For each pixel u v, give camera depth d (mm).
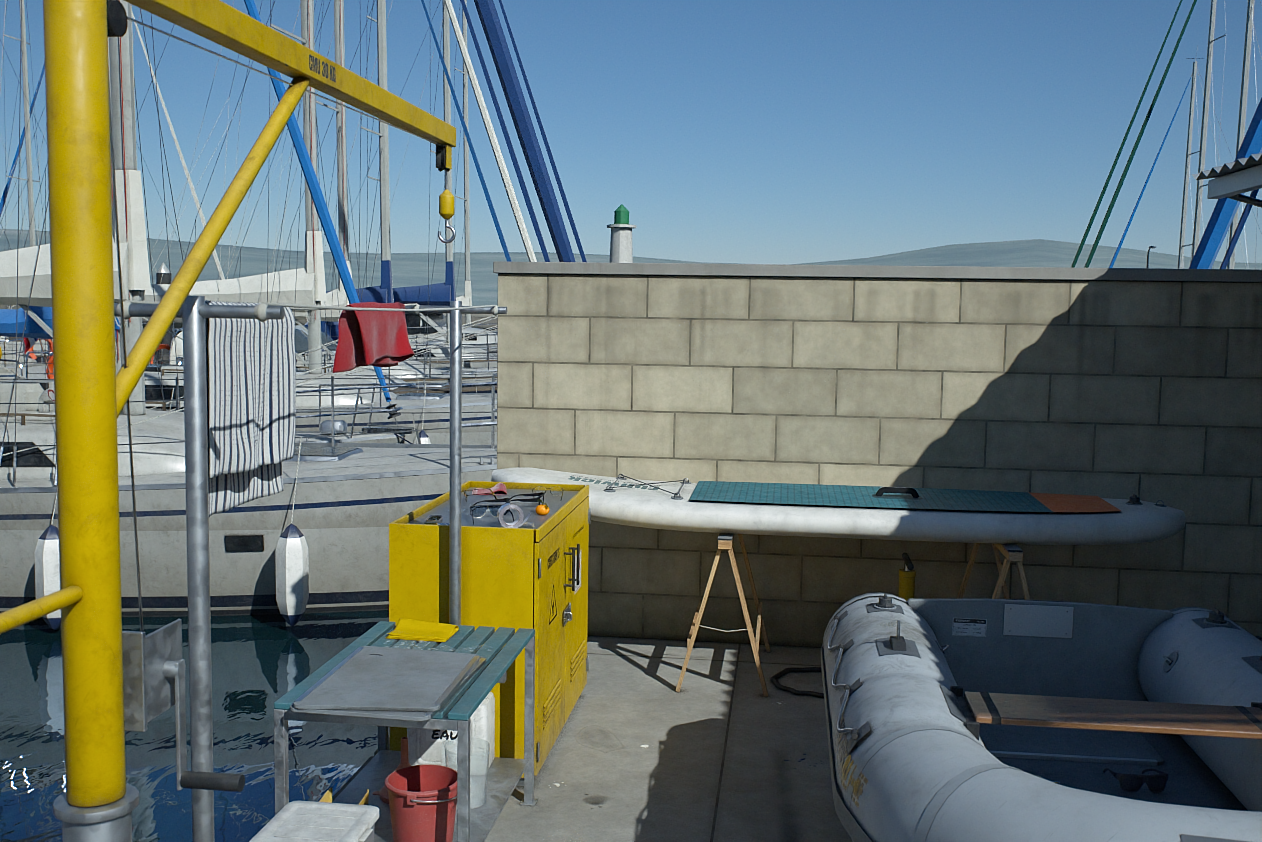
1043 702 3097
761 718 5180
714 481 6088
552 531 4547
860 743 2912
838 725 3135
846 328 6103
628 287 6229
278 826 3155
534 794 4341
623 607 6388
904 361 6081
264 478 3073
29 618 1700
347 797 3891
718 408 6226
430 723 3355
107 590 1846
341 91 2782
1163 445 5953
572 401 6323
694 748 4816
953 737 2746
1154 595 6025
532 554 4306
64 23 1748
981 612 4048
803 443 6185
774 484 6018
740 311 6165
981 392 6045
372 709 3317
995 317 6003
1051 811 2287
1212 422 5913
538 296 6296
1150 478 5976
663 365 6243
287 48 2478
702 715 5206
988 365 6028
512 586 4327
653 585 6356
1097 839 2184
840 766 2948
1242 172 5442
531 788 4250
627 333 6252
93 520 1823
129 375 1943
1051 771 3548
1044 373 5996
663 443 6280
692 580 6326
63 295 1786
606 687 5567
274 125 2464
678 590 6341
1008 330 6000
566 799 4301
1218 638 3662
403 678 3567
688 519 5430
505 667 3782
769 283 6133
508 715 4373
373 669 3650
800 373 6154
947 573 6149
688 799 4318
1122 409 5963
